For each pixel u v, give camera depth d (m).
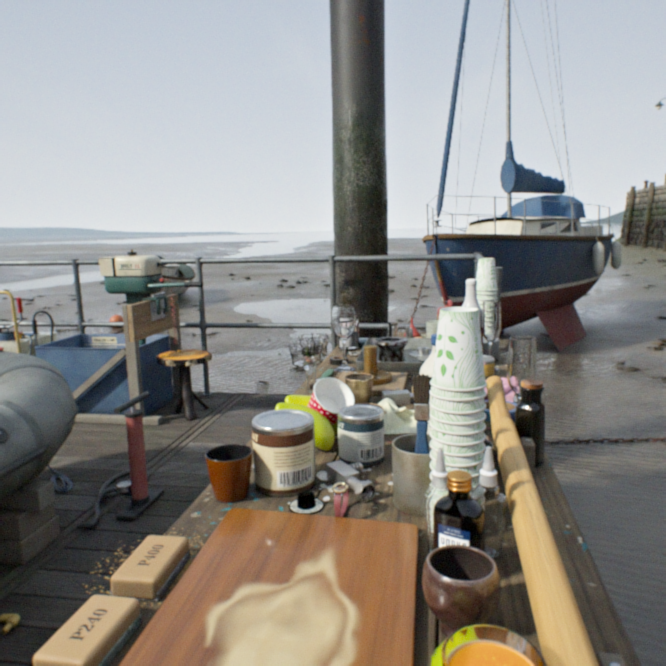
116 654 0.638
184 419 3.973
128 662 0.610
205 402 4.354
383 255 4.128
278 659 0.605
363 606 0.686
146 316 3.937
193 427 3.803
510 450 0.941
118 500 2.797
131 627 0.666
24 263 4.649
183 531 0.895
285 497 0.998
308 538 0.838
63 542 2.434
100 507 2.734
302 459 0.999
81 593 2.088
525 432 1.095
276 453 0.985
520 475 0.844
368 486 0.987
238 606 0.692
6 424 2.118
